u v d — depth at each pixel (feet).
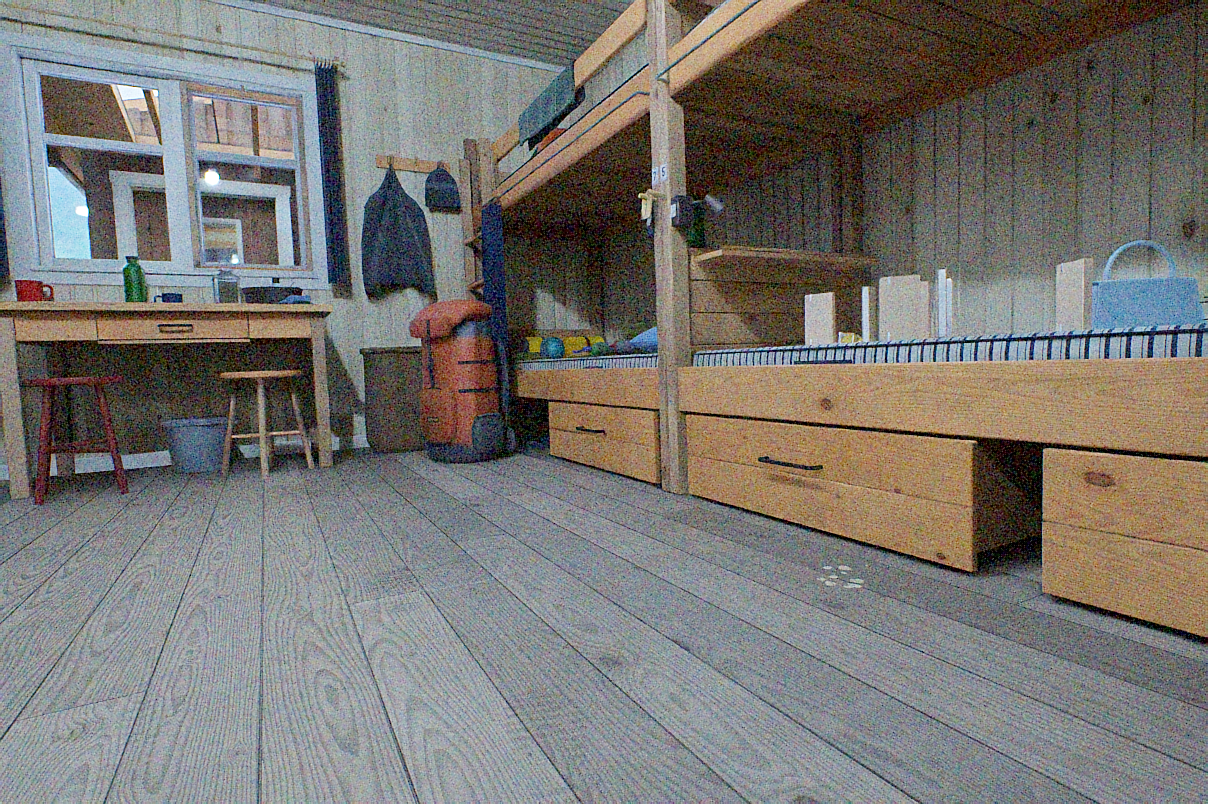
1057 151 5.908
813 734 2.356
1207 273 5.029
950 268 6.893
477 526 5.614
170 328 8.490
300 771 2.250
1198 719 2.361
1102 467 3.219
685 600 3.712
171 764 2.319
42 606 4.010
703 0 6.517
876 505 4.443
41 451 7.395
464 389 9.163
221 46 10.494
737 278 6.876
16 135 9.284
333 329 11.464
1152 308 4.721
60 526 6.219
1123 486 3.144
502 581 4.156
